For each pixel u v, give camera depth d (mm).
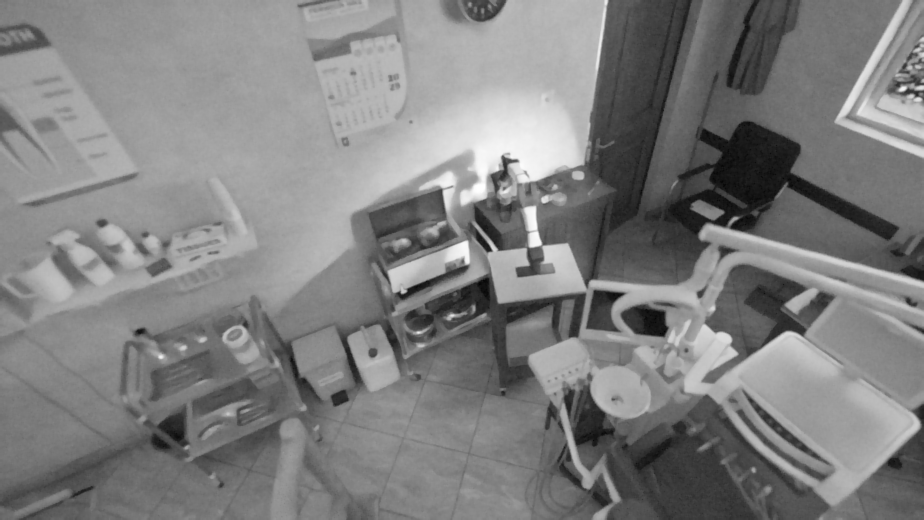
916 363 1451
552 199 2675
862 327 1555
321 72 1898
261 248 2290
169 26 1571
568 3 2227
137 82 1628
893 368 1509
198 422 2422
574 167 2957
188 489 2516
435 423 2723
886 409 1554
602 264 3608
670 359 1973
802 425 1531
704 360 1929
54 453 2481
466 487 2444
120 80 1601
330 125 2062
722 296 3296
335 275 2624
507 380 2709
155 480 2563
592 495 2348
